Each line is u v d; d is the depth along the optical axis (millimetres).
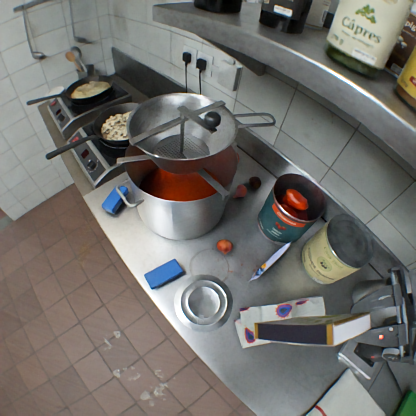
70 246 1497
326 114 532
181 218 529
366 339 254
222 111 505
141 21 869
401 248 521
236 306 548
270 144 749
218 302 550
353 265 472
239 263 614
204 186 714
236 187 759
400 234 509
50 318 1201
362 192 562
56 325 1184
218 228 669
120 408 966
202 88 856
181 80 925
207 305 544
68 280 1361
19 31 747
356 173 550
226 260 616
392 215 509
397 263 539
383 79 224
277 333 295
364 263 476
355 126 484
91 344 1160
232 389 433
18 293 1246
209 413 1001
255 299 561
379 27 148
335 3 333
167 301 542
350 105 200
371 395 401
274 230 613
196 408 1014
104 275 1415
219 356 477
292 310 524
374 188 523
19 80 944
